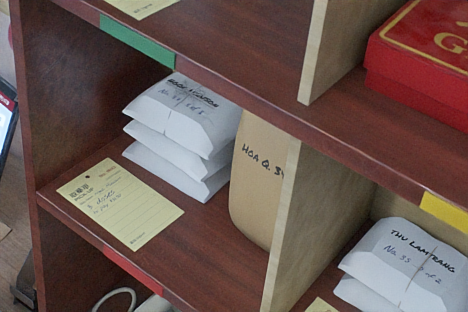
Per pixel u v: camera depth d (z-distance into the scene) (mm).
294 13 739
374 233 862
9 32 971
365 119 609
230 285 856
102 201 939
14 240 1349
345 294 853
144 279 860
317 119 602
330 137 587
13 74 1402
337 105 621
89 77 934
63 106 915
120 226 908
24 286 1230
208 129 920
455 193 548
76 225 911
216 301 835
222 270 872
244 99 630
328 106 618
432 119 620
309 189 711
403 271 806
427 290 790
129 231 903
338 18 589
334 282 877
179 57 659
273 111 614
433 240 852
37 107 875
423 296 792
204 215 941
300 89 611
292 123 607
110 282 1206
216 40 681
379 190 941
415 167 567
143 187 968
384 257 821
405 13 656
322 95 630
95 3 710
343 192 817
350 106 622
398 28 633
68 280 1095
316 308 842
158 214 932
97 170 984
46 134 910
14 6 789
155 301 1112
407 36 623
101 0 716
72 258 1079
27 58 827
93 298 1181
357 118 609
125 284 1233
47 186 950
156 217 927
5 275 1284
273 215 852
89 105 959
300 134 606
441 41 623
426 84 606
